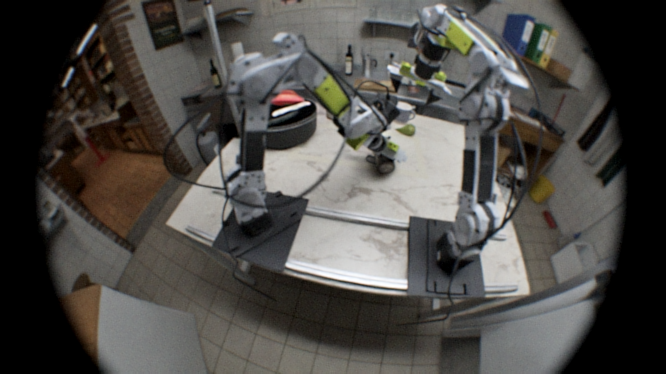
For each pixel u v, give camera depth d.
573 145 1.058
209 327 0.900
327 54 1.437
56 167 1.192
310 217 0.539
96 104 2.343
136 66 0.918
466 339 0.619
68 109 2.406
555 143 0.933
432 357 0.769
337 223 0.525
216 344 0.828
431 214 0.532
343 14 1.131
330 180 0.636
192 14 1.142
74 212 0.609
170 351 0.544
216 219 0.532
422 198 0.575
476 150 0.271
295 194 0.598
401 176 0.644
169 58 1.228
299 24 1.248
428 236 0.447
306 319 1.005
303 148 0.760
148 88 1.129
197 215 0.540
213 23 0.447
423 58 0.375
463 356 0.573
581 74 0.620
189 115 1.641
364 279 0.400
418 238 0.454
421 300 1.045
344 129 0.397
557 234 1.176
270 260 0.424
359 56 1.396
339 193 0.597
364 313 1.024
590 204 0.812
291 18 1.209
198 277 1.142
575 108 0.861
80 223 0.659
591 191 0.811
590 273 0.192
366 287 0.402
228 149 0.785
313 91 0.295
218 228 0.510
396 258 0.447
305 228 0.515
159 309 0.655
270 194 0.565
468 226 0.294
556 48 0.640
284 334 0.930
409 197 0.580
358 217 0.513
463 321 0.783
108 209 1.542
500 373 0.323
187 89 1.614
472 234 0.292
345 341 0.904
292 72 0.248
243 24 1.267
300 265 0.425
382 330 0.938
